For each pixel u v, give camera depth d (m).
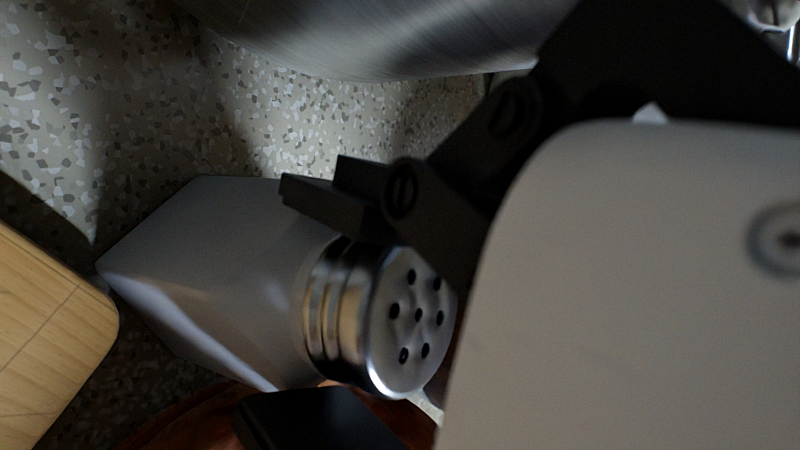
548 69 0.076
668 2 0.063
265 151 0.204
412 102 0.279
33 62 0.140
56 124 0.146
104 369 0.161
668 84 0.061
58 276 0.132
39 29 0.141
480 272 0.063
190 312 0.135
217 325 0.130
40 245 0.145
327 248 0.122
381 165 0.107
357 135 0.246
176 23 0.172
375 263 0.112
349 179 0.112
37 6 0.141
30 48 0.140
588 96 0.070
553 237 0.054
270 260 0.125
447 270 0.077
